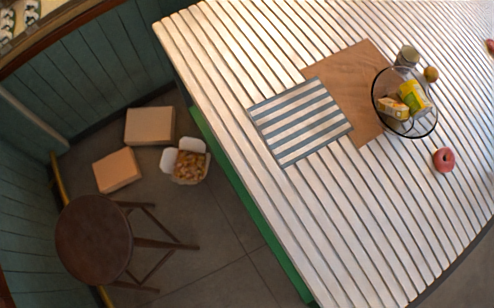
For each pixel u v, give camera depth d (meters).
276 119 0.917
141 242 0.980
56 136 1.585
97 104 1.642
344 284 0.746
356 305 0.721
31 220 1.230
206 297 1.512
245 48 1.012
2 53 0.944
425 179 0.848
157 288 1.527
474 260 1.494
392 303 0.715
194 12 1.079
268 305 1.491
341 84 0.957
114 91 1.638
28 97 1.254
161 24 1.079
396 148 0.879
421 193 0.838
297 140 0.893
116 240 0.901
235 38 1.029
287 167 0.866
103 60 1.390
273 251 1.381
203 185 1.734
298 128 0.906
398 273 0.746
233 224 1.655
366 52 1.004
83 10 1.040
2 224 0.966
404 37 1.044
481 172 0.839
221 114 0.927
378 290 0.733
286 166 0.866
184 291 1.523
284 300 1.499
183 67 0.990
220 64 0.990
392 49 1.012
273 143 0.891
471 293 1.412
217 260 1.586
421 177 0.844
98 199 0.946
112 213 0.931
